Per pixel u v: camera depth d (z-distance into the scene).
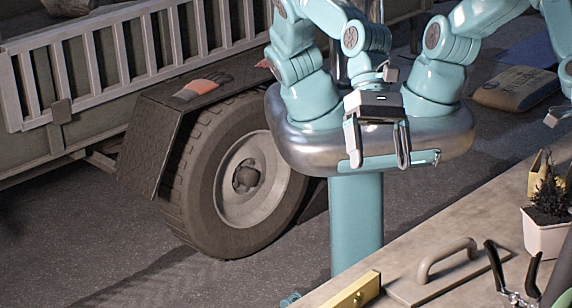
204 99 3.055
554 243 1.934
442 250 1.891
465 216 2.145
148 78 3.104
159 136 3.026
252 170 3.366
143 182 3.038
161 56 3.214
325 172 2.128
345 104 1.559
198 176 3.155
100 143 3.413
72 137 3.052
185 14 3.233
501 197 2.216
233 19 3.399
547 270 1.927
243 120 3.224
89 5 4.287
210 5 3.301
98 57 3.030
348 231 2.571
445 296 1.865
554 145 2.451
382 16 2.098
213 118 3.167
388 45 1.580
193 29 3.279
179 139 3.193
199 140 3.141
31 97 2.813
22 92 2.870
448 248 1.898
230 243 3.368
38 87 2.884
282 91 2.167
